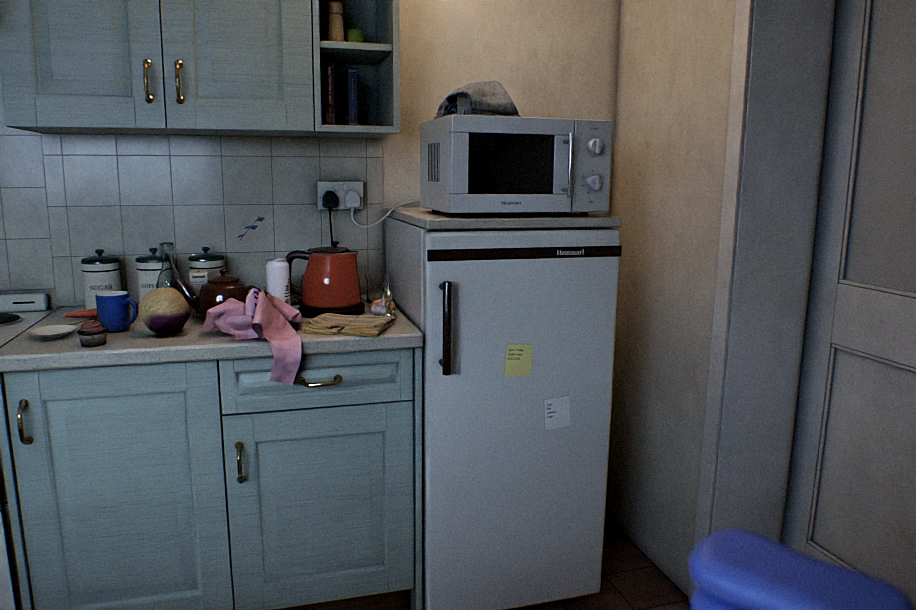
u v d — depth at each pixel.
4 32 1.641
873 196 1.755
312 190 2.206
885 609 0.367
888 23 1.682
